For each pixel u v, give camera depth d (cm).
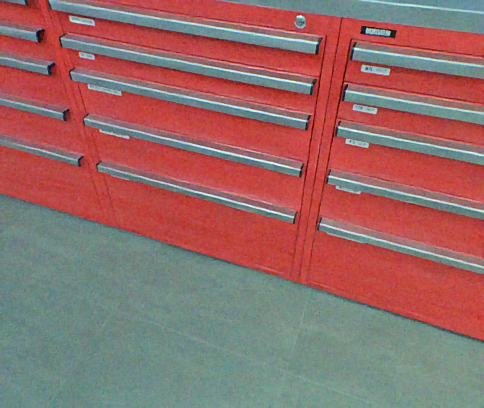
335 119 102.8
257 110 105.5
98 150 141.0
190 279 153.1
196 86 110.9
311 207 123.2
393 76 91.3
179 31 99.2
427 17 81.8
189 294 148.3
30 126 145.7
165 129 124.4
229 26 95.7
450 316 131.2
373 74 92.5
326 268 137.6
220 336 136.6
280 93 103.3
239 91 107.1
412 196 105.0
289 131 109.3
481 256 112.9
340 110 100.5
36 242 165.8
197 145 119.9
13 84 135.5
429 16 81.6
